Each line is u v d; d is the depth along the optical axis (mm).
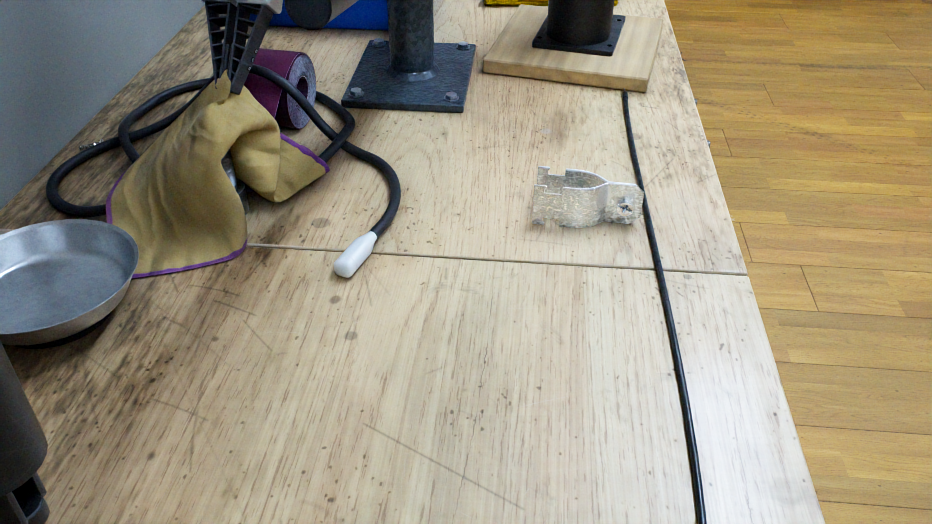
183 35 850
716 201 598
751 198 2232
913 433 1565
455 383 448
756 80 2845
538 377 452
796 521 378
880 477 1480
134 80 761
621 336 480
